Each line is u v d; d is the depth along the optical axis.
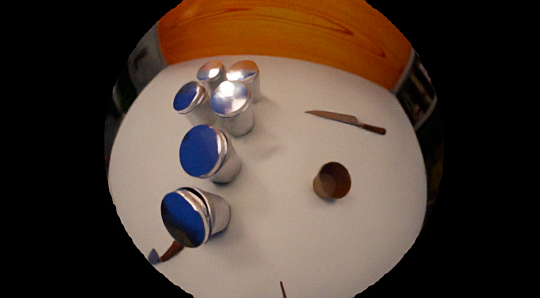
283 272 0.165
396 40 0.232
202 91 0.242
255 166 0.276
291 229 0.214
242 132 0.300
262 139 0.312
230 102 0.223
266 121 0.341
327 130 0.340
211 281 0.131
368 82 0.558
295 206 0.238
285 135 0.322
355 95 0.454
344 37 0.400
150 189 0.215
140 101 0.391
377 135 0.351
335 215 0.229
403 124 0.414
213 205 0.153
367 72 0.531
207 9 0.289
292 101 0.390
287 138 0.318
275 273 0.163
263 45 0.522
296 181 0.265
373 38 0.330
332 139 0.326
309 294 0.124
